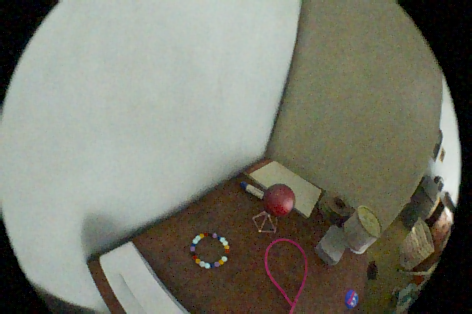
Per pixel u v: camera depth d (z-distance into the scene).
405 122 0.182
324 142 0.405
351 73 0.269
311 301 0.133
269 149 0.548
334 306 0.111
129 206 0.183
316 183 0.461
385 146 0.260
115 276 0.078
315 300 0.133
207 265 0.179
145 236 0.199
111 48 0.077
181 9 0.099
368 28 0.143
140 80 0.123
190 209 0.273
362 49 0.204
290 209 0.214
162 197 0.236
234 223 0.264
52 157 0.068
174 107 0.177
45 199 0.063
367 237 0.185
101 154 0.122
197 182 0.299
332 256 0.187
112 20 0.057
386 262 0.489
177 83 0.161
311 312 0.114
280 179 0.402
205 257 0.196
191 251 0.200
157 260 0.172
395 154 0.236
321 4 0.201
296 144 0.472
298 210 0.308
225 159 0.345
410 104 0.147
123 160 0.150
